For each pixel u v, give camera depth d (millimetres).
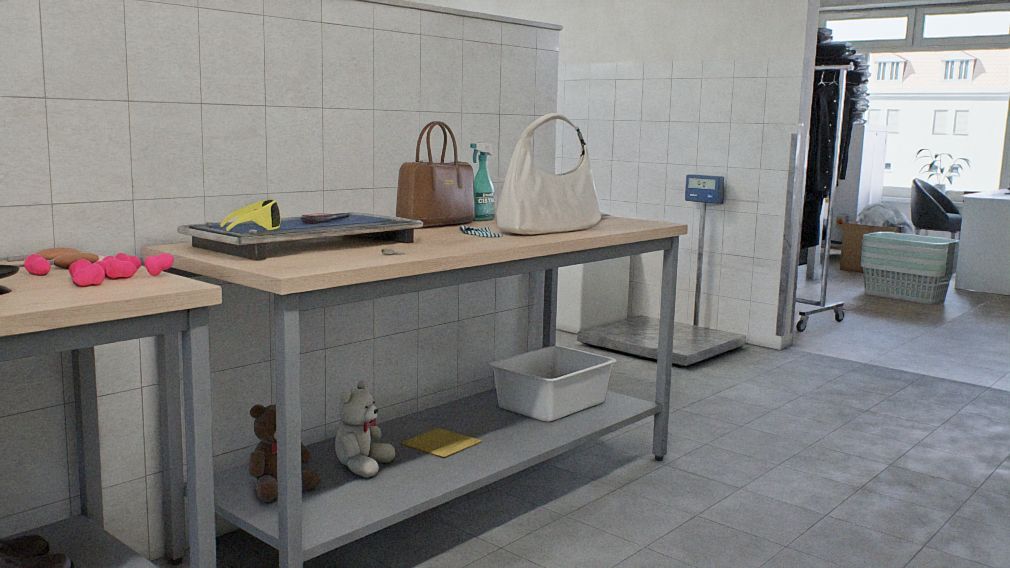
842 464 3299
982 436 3644
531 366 3301
